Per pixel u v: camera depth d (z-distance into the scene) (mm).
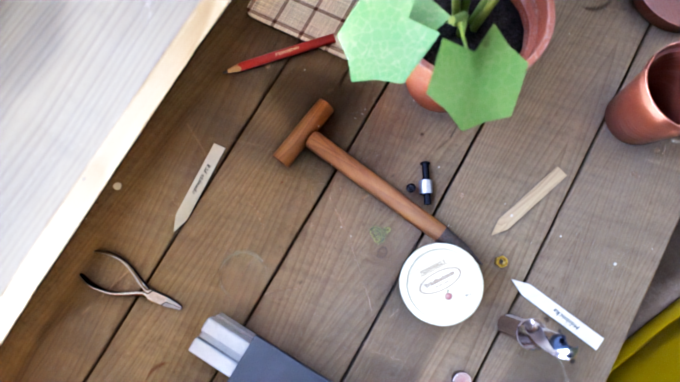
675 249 1246
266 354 360
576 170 427
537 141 433
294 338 407
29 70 226
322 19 461
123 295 411
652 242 412
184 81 457
